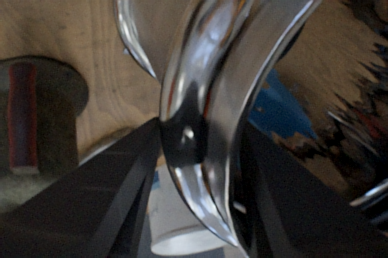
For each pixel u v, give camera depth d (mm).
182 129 107
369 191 167
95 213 79
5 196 391
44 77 437
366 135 188
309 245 70
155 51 162
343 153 189
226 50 95
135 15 209
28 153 349
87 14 401
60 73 448
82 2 386
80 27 415
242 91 86
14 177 382
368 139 186
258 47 85
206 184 113
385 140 179
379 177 169
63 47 436
